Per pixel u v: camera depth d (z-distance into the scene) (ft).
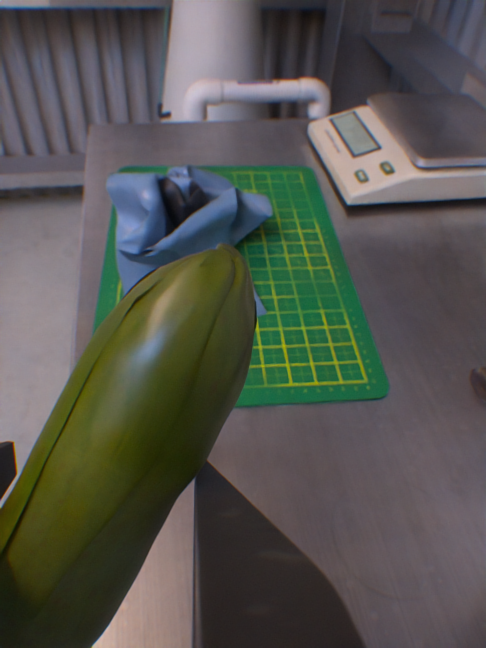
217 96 4.049
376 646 1.180
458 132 2.534
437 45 4.656
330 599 0.224
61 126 6.924
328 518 1.388
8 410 5.005
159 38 6.374
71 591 0.340
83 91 6.723
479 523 1.399
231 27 4.507
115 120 7.079
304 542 1.339
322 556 1.316
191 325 0.311
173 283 0.321
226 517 0.303
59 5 5.513
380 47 5.003
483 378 1.672
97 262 2.074
